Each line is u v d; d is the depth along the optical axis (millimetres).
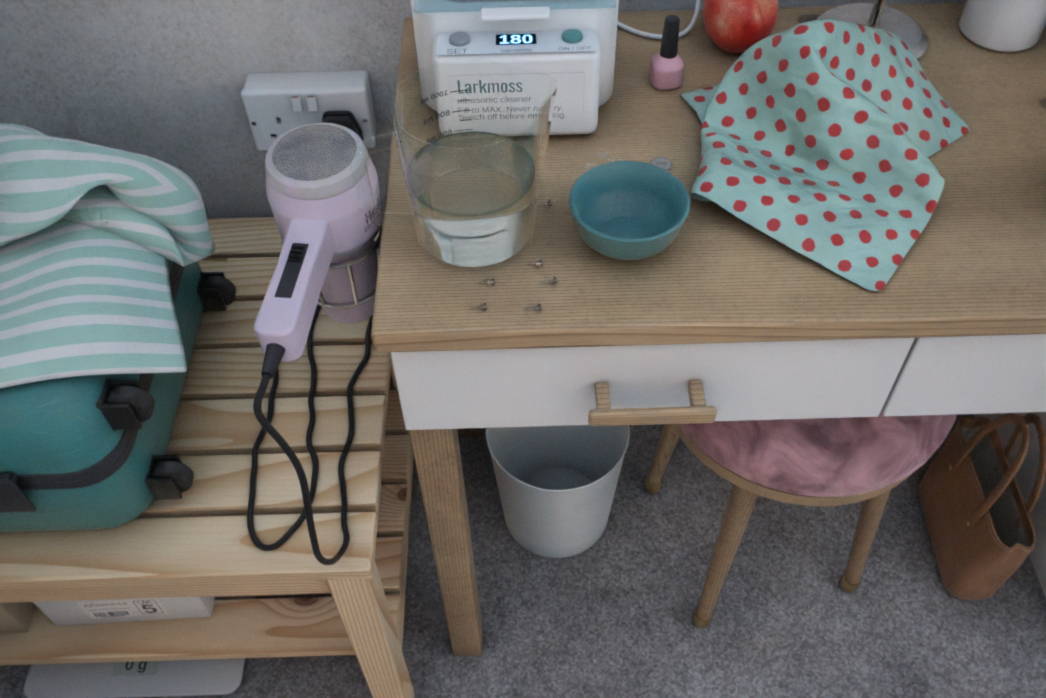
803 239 801
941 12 1041
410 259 812
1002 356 823
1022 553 1270
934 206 818
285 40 1105
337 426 1057
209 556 958
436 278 798
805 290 784
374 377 1100
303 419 1063
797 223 806
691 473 1549
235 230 1258
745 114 889
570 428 1474
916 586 1420
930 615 1391
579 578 1435
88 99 1160
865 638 1370
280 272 778
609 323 764
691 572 1439
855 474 1020
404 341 768
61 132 1197
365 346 1123
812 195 825
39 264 885
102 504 912
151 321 882
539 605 1409
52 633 1248
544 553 1441
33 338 830
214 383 1097
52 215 867
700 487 1532
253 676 1347
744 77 883
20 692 1337
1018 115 926
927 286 785
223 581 957
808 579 1429
